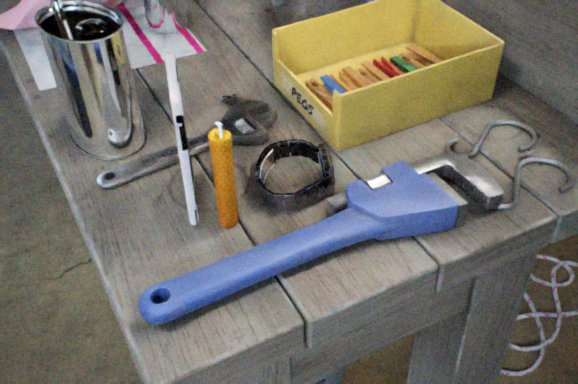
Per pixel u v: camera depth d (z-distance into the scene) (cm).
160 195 65.7
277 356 55.1
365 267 58.2
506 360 152.4
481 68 72.7
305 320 54.7
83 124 67.8
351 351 73.1
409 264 58.3
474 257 60.1
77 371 152.5
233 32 89.6
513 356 153.1
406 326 75.5
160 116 75.6
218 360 51.7
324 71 81.2
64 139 72.7
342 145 69.7
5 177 203.0
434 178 62.5
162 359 51.7
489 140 71.1
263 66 83.1
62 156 70.5
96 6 66.6
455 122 73.6
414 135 72.1
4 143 215.3
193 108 76.7
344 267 58.2
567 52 70.8
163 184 66.9
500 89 78.1
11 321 163.3
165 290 54.0
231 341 52.7
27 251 180.2
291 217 63.0
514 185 65.2
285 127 73.6
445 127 73.0
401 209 59.1
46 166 206.5
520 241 62.1
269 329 53.5
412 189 61.1
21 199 195.6
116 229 62.3
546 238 64.0
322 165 63.8
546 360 152.4
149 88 80.9
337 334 57.1
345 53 82.2
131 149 69.9
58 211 191.5
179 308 52.8
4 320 163.6
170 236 61.5
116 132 67.8
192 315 54.7
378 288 56.4
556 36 71.4
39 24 64.3
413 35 85.7
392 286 56.8
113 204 64.8
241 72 82.2
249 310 54.9
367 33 82.0
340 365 73.8
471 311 79.2
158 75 82.0
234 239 61.0
